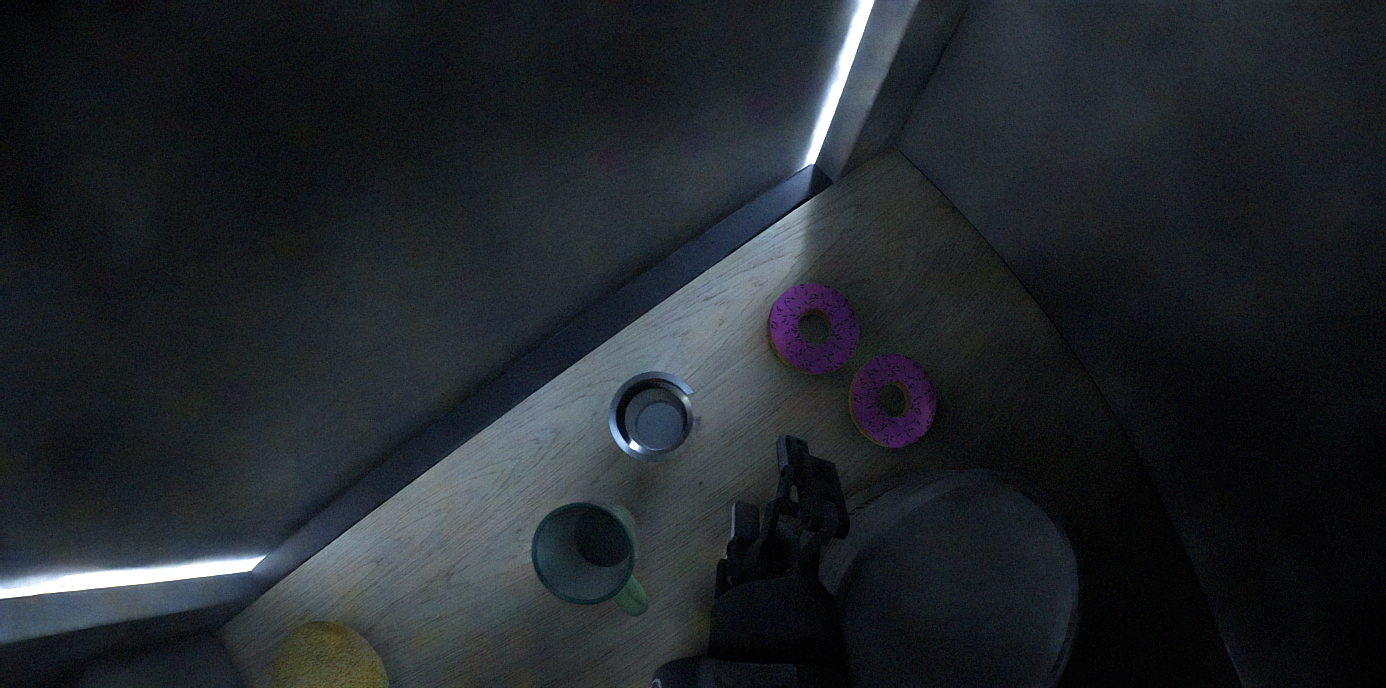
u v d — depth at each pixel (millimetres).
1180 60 190
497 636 414
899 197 560
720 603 221
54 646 139
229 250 171
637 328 516
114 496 185
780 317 479
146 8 69
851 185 566
